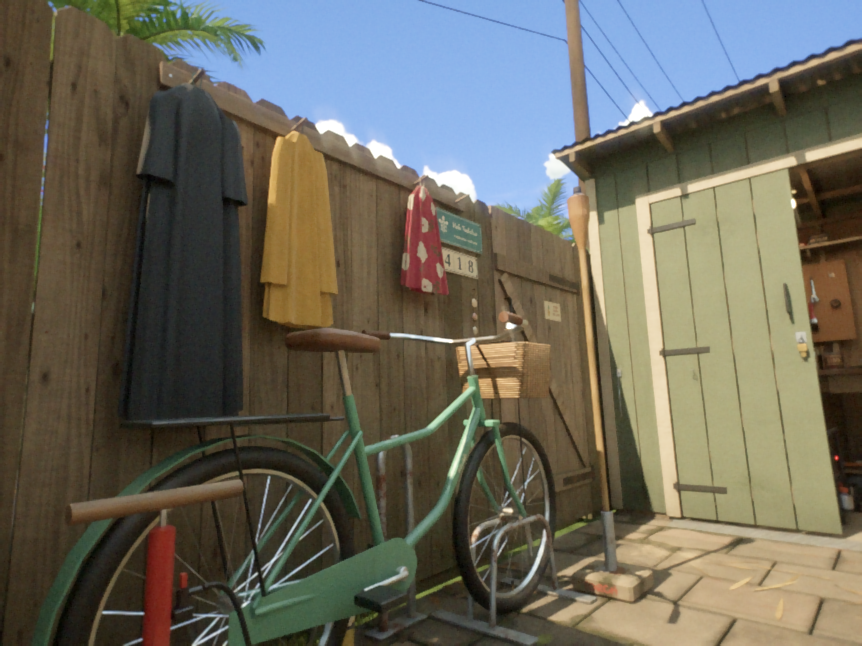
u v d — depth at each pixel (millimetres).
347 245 2054
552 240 3400
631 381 3516
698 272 3304
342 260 2025
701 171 3366
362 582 1357
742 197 3192
